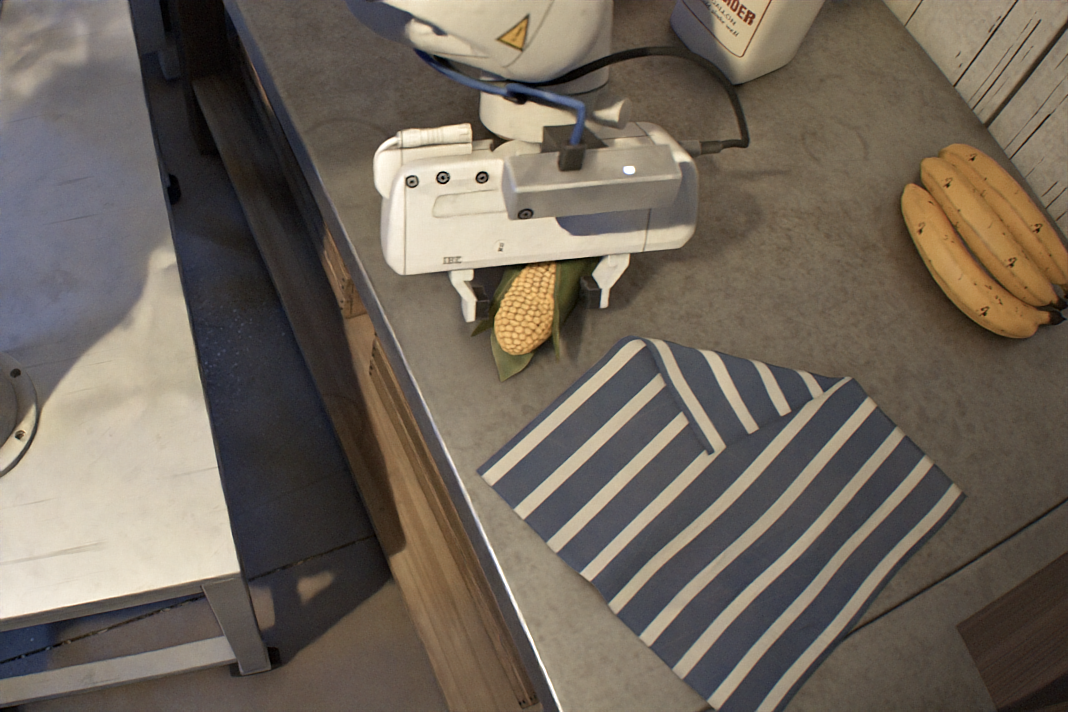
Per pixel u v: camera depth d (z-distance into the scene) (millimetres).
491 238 591
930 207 679
